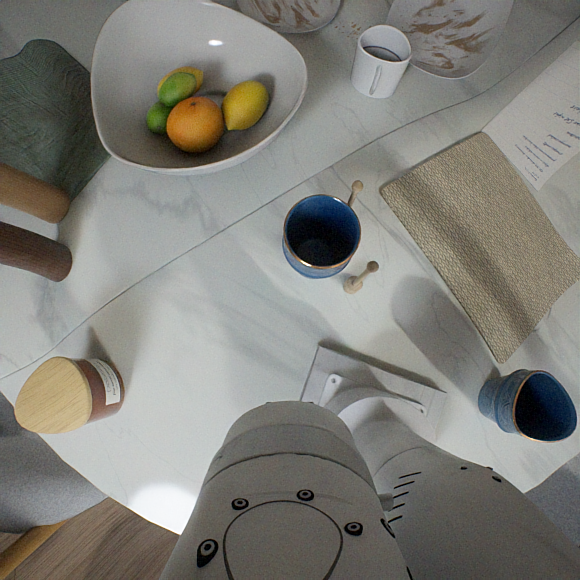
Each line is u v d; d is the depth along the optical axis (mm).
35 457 604
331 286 419
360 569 62
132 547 987
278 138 453
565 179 474
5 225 299
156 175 434
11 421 614
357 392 348
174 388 388
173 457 373
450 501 125
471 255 432
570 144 485
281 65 411
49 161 427
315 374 384
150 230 420
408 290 423
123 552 985
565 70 505
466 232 438
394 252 432
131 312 401
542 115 493
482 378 408
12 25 463
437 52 502
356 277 396
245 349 400
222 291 411
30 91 444
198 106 359
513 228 445
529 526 115
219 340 400
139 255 414
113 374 365
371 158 454
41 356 382
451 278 425
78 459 361
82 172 421
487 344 414
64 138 435
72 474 600
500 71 507
